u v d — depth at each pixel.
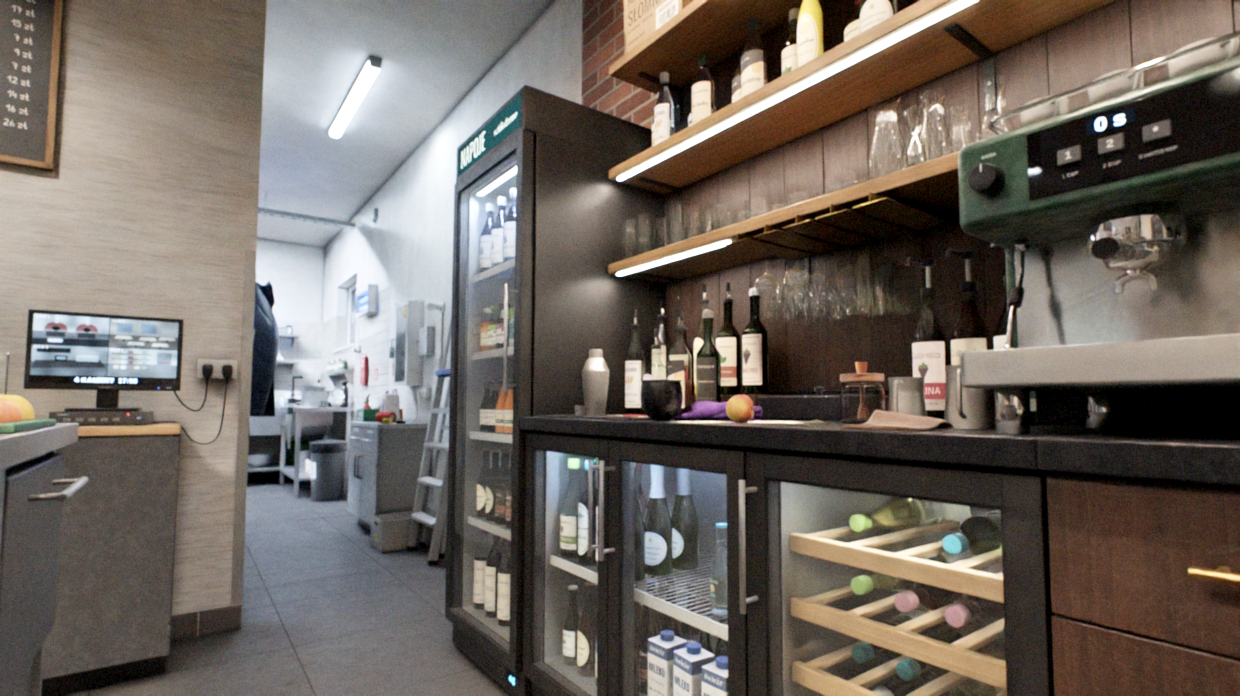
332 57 3.631
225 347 2.553
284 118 4.410
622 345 2.159
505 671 1.975
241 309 2.594
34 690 1.083
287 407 6.087
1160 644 0.664
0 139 2.167
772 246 1.651
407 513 4.171
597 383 1.908
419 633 2.483
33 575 0.903
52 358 2.064
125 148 2.386
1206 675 0.634
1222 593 0.627
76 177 2.295
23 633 0.859
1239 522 0.619
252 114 2.653
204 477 2.488
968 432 0.891
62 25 2.291
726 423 1.284
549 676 1.732
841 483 0.991
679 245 1.823
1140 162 0.748
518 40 3.447
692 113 1.917
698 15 1.834
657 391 1.414
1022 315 0.992
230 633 2.475
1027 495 0.774
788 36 1.858
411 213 4.982
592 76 2.787
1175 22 1.120
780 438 1.070
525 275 1.939
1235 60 0.686
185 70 2.515
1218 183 0.709
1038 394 1.270
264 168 5.350
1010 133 0.872
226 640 2.401
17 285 2.184
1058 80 1.268
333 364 6.837
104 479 1.980
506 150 2.054
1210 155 0.696
